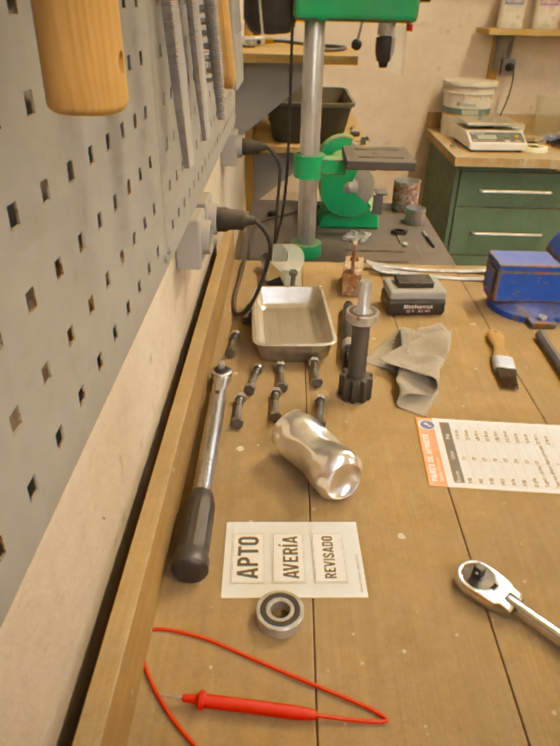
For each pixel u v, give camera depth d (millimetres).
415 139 3307
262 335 1099
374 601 625
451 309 1222
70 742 482
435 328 1126
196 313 1109
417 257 1648
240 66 659
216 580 643
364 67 3130
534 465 813
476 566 627
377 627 599
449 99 2986
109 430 569
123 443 621
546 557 679
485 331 1143
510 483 781
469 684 551
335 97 2479
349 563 665
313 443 752
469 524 720
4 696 363
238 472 790
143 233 483
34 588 403
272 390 928
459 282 1340
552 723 523
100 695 453
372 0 1294
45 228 287
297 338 1096
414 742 507
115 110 201
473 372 1016
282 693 540
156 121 521
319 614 610
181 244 872
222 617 605
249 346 1075
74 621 484
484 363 1042
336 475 734
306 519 721
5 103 243
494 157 2666
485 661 570
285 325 1138
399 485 775
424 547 688
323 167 1509
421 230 1953
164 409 831
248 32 2045
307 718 515
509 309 1190
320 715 518
